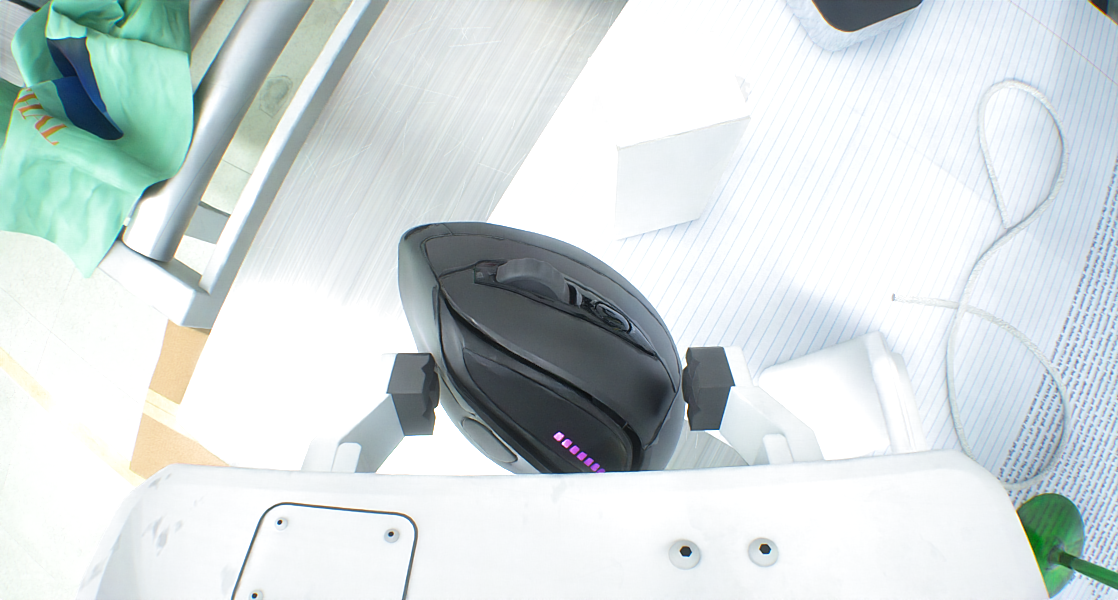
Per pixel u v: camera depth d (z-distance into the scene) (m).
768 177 0.348
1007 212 0.335
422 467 0.352
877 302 0.338
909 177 0.341
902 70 0.346
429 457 0.352
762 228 0.346
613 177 0.256
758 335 0.342
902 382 0.227
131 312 1.207
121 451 1.188
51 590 1.183
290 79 1.214
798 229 0.345
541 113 0.361
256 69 0.397
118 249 0.392
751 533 0.104
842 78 0.349
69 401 1.208
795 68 0.351
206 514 0.108
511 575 0.100
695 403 0.155
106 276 1.220
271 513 0.109
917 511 0.105
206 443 0.363
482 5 0.369
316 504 0.111
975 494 0.106
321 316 0.363
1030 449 0.323
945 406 0.330
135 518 0.105
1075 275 0.328
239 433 0.362
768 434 0.138
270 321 0.365
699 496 0.111
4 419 1.223
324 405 0.359
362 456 0.132
